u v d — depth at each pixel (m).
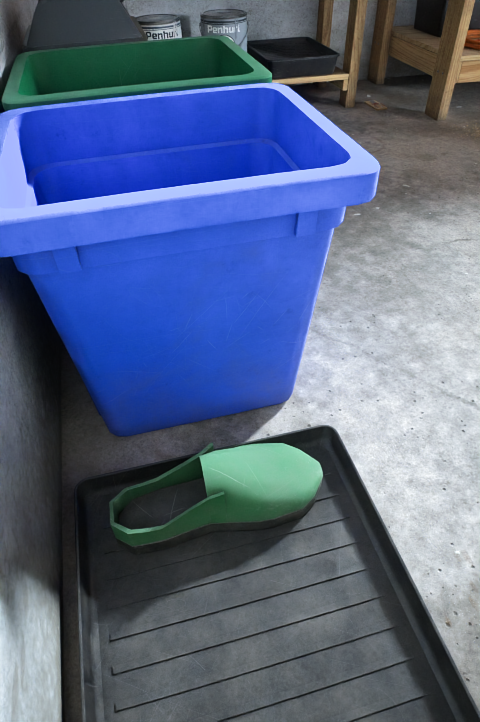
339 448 0.705
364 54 2.071
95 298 0.537
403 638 0.538
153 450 0.733
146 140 0.709
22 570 0.473
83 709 0.473
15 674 0.403
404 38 1.884
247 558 0.608
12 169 0.574
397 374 0.837
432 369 0.844
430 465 0.705
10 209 0.440
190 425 0.766
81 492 0.662
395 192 1.334
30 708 0.418
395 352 0.876
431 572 0.594
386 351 0.879
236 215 0.478
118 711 0.494
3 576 0.422
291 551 0.613
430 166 1.456
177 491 0.651
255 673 0.517
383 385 0.819
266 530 0.634
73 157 0.698
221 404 0.744
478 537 0.625
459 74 1.686
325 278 1.045
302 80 1.750
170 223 0.466
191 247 0.514
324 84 2.053
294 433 0.716
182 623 0.554
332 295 1.001
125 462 0.719
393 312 0.958
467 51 1.684
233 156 0.750
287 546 0.618
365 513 0.643
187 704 0.497
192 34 1.861
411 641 0.536
